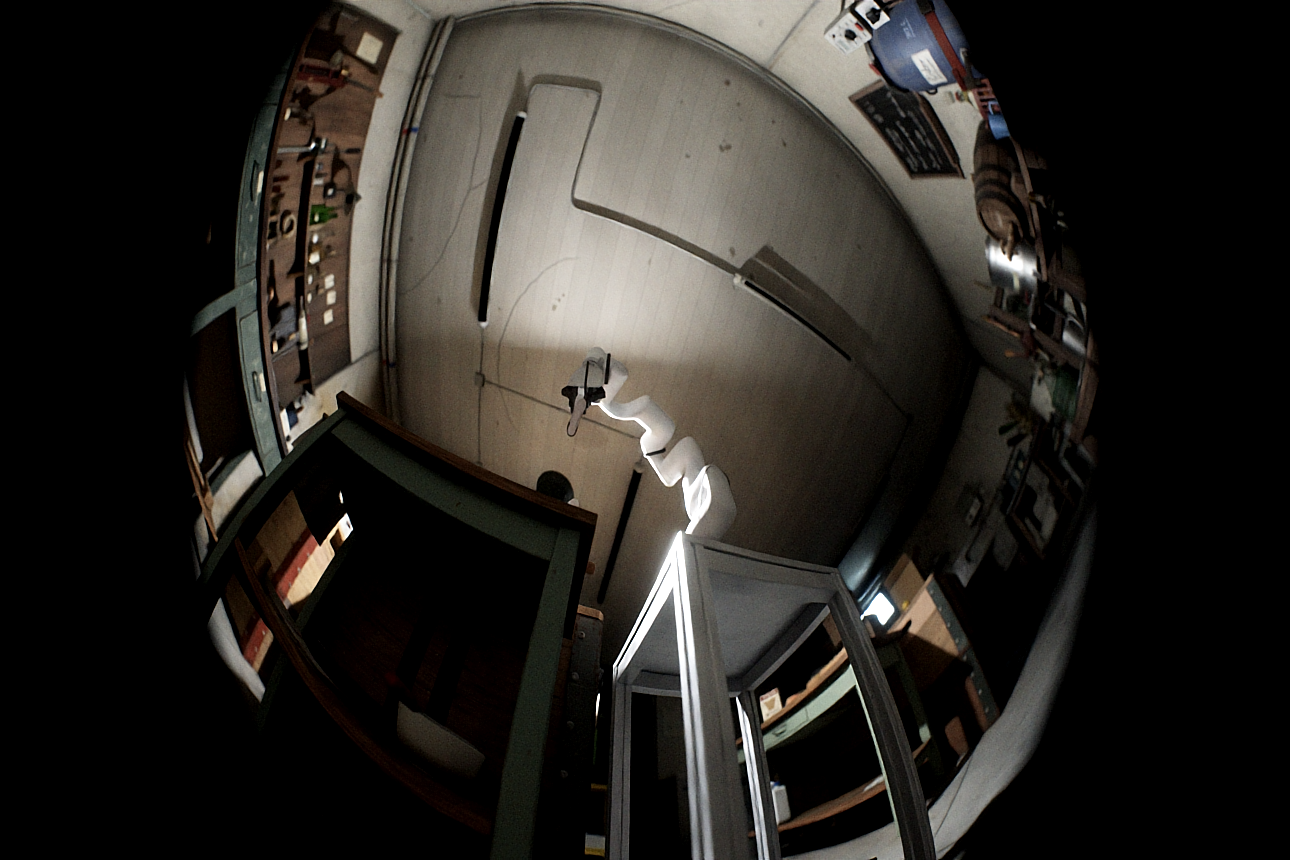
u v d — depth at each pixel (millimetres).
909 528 2471
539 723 201
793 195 1420
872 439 2142
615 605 2922
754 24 694
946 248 1043
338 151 389
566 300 1726
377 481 405
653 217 1534
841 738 958
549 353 1861
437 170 1256
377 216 1131
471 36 803
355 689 220
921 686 611
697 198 1480
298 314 511
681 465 982
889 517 2596
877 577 2815
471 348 1818
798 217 1478
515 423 2062
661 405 2017
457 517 348
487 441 2122
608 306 1750
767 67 977
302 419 807
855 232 1458
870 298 1642
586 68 1099
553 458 2182
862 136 975
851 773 745
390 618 387
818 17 425
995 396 1254
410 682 325
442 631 451
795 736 983
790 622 515
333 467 349
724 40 917
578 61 1070
